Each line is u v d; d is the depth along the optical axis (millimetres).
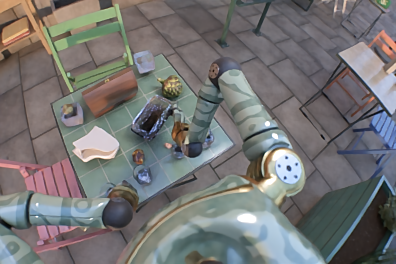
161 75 901
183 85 888
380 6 2141
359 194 965
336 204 1097
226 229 203
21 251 195
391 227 745
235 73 369
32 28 1559
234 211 213
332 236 819
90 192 642
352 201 965
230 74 368
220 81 378
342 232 781
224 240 206
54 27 889
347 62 1162
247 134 322
